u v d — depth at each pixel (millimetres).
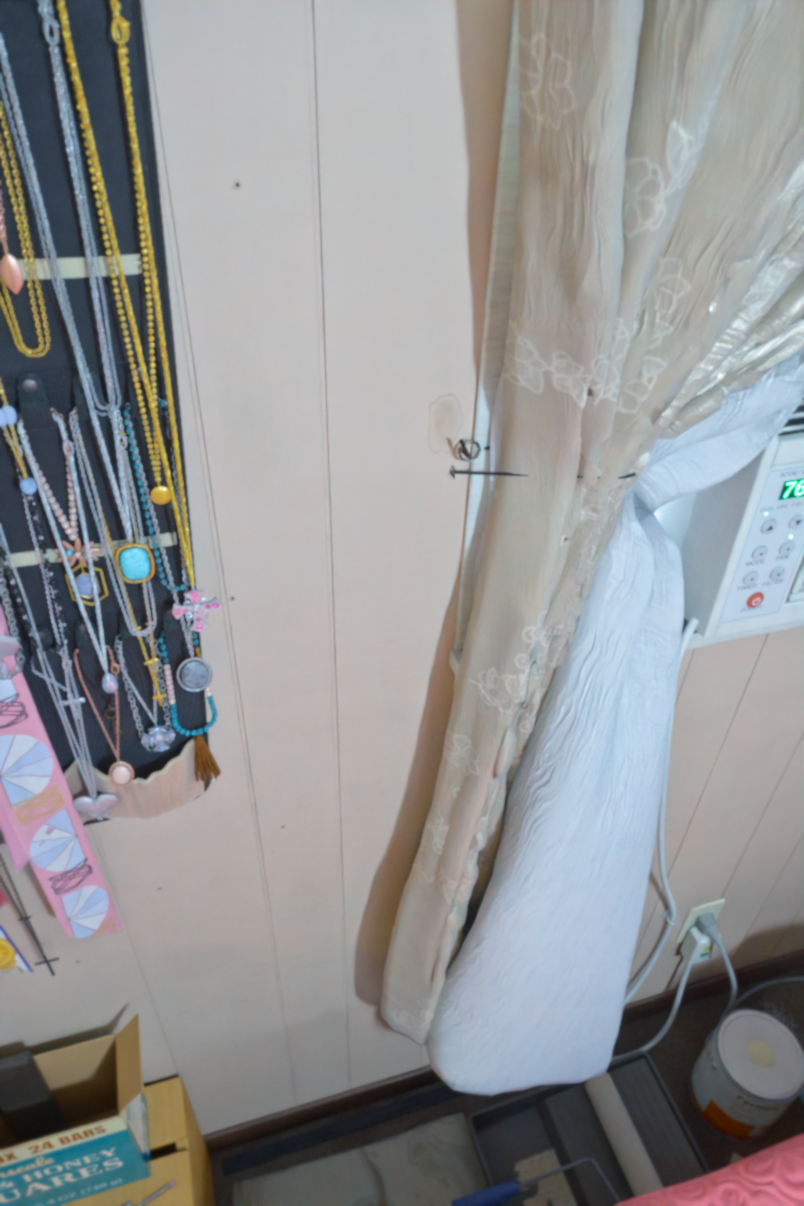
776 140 531
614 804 885
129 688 768
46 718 763
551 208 536
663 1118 1554
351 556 772
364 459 711
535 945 962
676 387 645
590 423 647
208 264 577
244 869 1029
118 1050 1105
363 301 624
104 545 649
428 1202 1475
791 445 726
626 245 549
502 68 553
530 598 757
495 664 805
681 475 734
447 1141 1539
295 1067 1429
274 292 601
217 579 745
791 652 1077
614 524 728
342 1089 1548
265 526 724
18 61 458
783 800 1331
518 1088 1194
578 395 627
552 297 578
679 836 1306
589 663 790
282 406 659
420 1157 1524
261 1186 1493
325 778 964
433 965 1049
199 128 525
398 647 864
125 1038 1103
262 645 809
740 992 1789
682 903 1466
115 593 697
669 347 628
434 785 1034
